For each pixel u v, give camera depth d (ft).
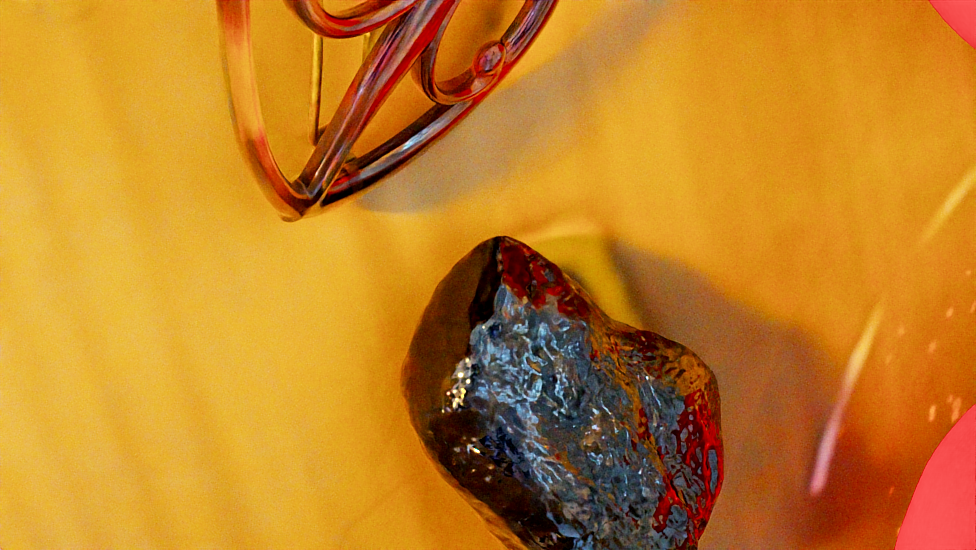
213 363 0.596
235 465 0.615
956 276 0.828
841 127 0.746
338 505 0.648
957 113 0.790
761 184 0.728
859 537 0.848
